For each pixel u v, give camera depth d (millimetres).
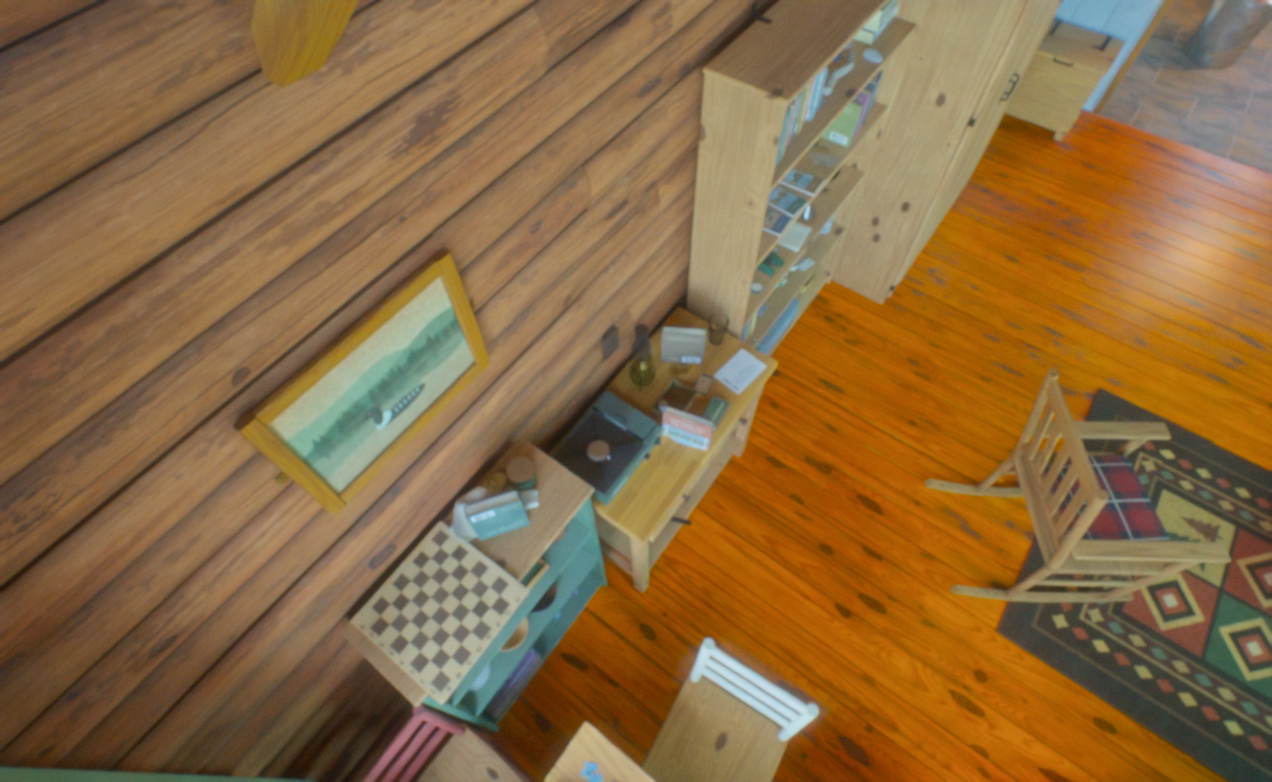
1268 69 4811
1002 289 3774
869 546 2994
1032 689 2666
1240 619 2773
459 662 1752
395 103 1143
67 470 977
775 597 2884
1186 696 2624
